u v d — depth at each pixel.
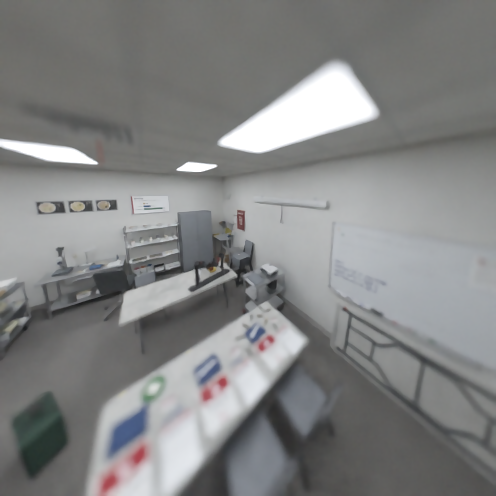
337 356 2.132
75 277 2.841
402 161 1.572
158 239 3.990
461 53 0.504
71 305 3.067
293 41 0.467
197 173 4.134
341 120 0.980
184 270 4.258
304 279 2.728
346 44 0.476
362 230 1.911
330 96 0.729
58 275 2.825
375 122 1.025
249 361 1.460
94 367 1.988
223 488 1.171
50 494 1.136
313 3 0.366
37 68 0.567
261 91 0.706
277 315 2.005
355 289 2.035
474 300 1.272
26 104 0.794
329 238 2.284
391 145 1.548
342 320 2.170
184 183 4.436
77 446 1.361
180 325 2.628
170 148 1.667
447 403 1.398
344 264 2.125
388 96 0.740
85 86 0.668
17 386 1.779
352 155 1.942
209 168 3.135
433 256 1.443
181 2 0.369
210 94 0.728
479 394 1.271
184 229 4.136
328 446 1.370
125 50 0.497
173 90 0.697
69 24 0.416
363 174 1.862
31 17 0.398
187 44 0.477
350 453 1.331
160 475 0.864
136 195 3.745
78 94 0.724
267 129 1.127
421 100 0.760
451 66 0.557
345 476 1.220
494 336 1.206
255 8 0.382
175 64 0.553
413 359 1.592
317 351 2.201
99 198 3.343
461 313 1.333
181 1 0.367
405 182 1.567
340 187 2.095
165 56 0.520
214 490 1.163
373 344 1.852
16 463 1.266
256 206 3.729
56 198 2.959
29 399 1.668
